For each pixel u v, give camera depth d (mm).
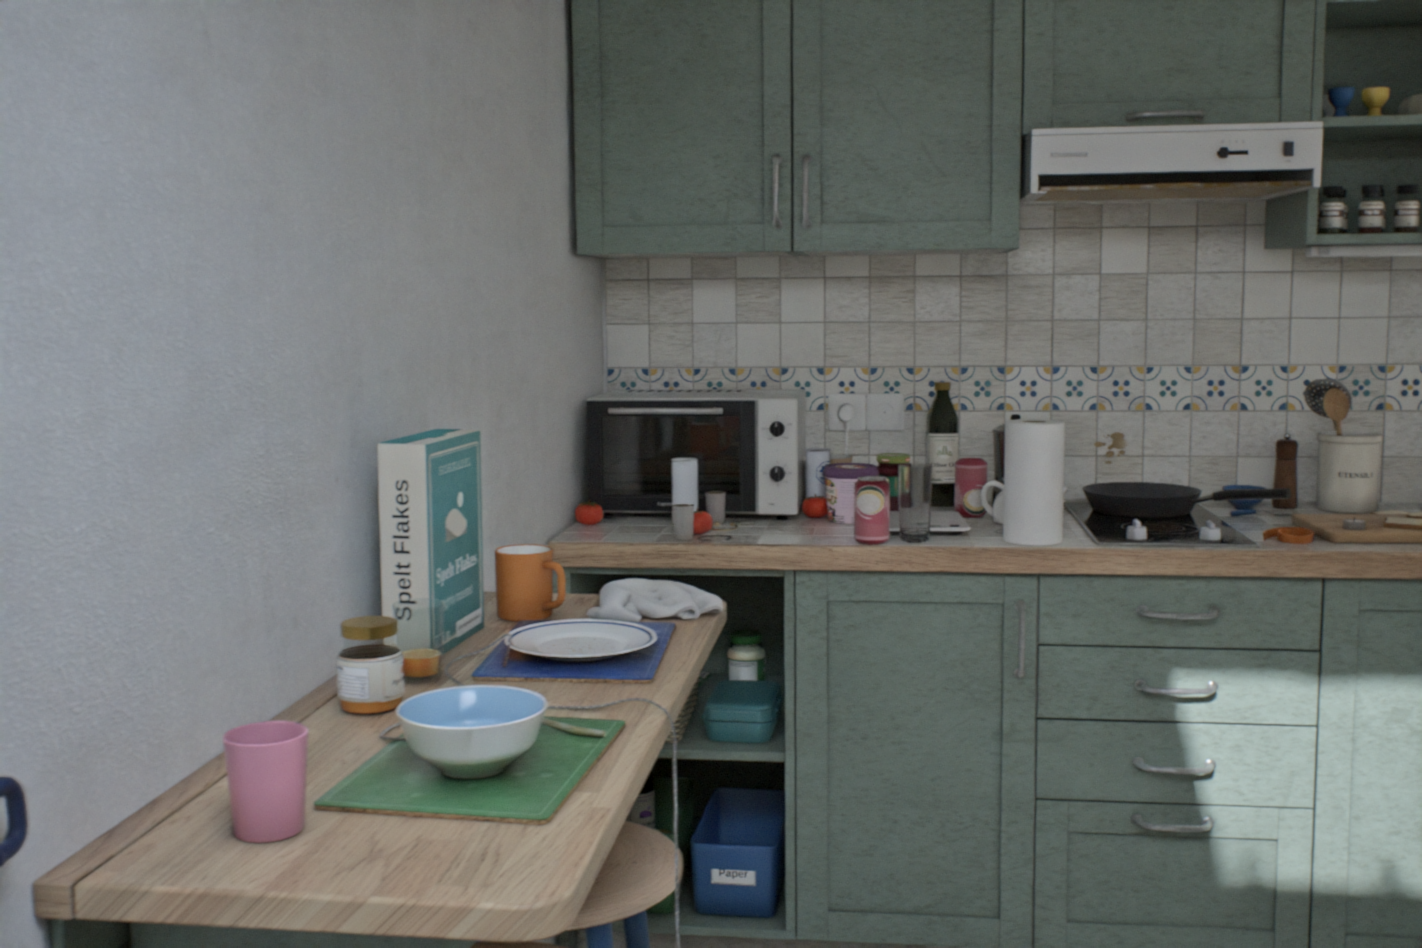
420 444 1729
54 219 1138
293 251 1590
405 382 1958
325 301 1680
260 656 1512
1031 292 3150
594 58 2891
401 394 1942
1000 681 2678
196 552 1371
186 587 1352
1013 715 2675
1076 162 2692
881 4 2817
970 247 2842
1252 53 2742
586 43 2890
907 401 3212
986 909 2733
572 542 2724
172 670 1327
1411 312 3057
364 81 1802
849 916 2761
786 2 2831
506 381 2471
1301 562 2552
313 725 1506
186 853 1162
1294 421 3113
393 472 1739
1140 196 2894
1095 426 3167
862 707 2717
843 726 2726
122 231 1238
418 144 2008
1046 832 2693
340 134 1724
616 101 2904
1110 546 2627
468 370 2249
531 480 2647
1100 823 2678
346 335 1745
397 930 1075
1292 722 2612
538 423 2697
